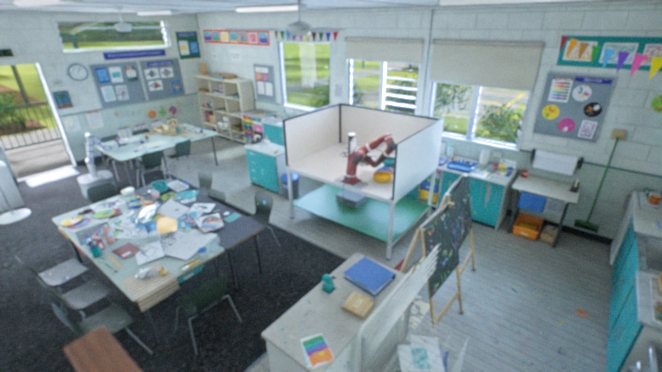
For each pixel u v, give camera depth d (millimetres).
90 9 5553
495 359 2950
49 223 4985
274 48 6958
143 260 3188
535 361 2931
